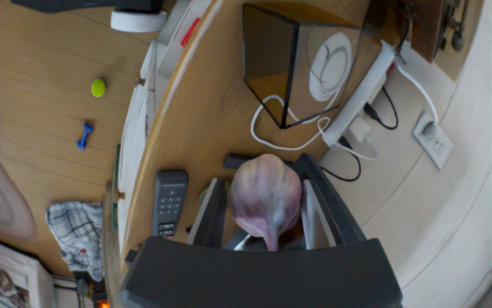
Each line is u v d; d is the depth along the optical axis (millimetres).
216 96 181
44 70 308
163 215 237
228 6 126
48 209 603
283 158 334
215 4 123
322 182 206
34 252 627
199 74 156
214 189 103
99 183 803
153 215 238
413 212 247
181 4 477
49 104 393
